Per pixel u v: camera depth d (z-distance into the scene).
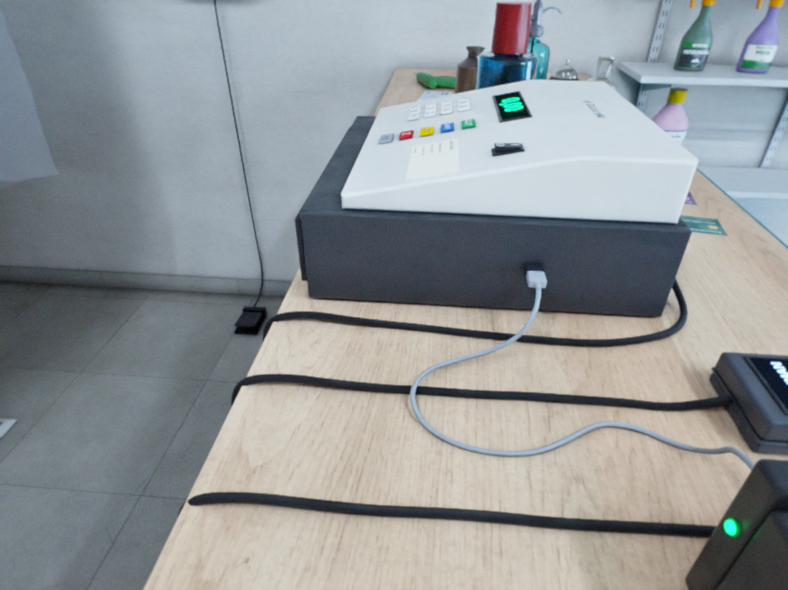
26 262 2.198
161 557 0.305
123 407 1.639
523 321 0.507
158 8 1.606
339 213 0.476
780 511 0.225
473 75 1.012
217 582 0.293
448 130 0.571
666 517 0.331
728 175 1.656
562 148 0.460
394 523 0.325
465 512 0.324
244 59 1.670
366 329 0.493
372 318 0.508
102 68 1.722
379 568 0.301
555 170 0.445
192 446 1.514
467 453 0.372
